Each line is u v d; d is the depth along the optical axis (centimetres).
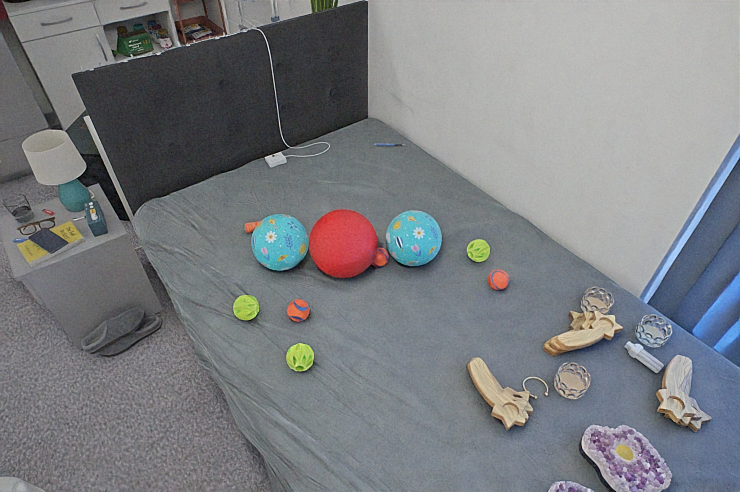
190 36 344.2
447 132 202.5
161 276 168.7
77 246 188.0
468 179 204.3
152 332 218.9
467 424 123.2
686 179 131.7
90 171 249.3
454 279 157.6
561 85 150.3
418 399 127.5
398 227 151.5
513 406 121.8
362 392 129.2
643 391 129.9
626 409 126.3
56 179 186.0
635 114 135.5
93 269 194.1
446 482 113.0
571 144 156.3
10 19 264.6
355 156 206.0
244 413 131.9
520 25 153.0
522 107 165.8
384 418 124.2
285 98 201.0
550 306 150.0
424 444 119.6
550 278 157.9
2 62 258.6
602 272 168.1
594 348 139.4
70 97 303.8
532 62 155.2
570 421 123.9
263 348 138.7
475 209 182.2
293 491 116.3
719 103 117.7
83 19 284.6
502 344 140.2
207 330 145.3
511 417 119.8
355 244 144.4
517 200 186.4
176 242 168.7
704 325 153.4
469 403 127.2
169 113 174.9
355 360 136.1
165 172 186.7
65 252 185.6
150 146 177.2
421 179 194.8
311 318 146.2
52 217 195.4
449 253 166.0
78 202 198.9
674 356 131.3
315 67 200.4
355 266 147.1
